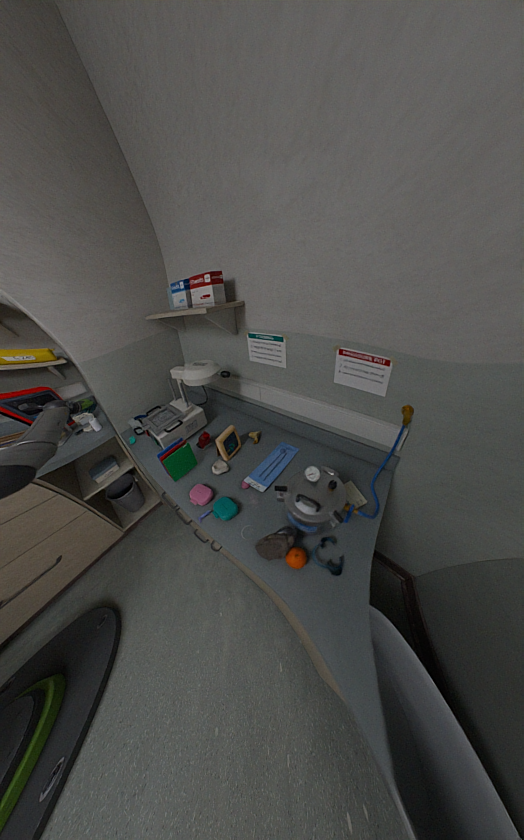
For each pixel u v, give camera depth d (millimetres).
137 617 941
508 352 369
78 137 672
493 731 647
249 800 709
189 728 766
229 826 702
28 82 631
